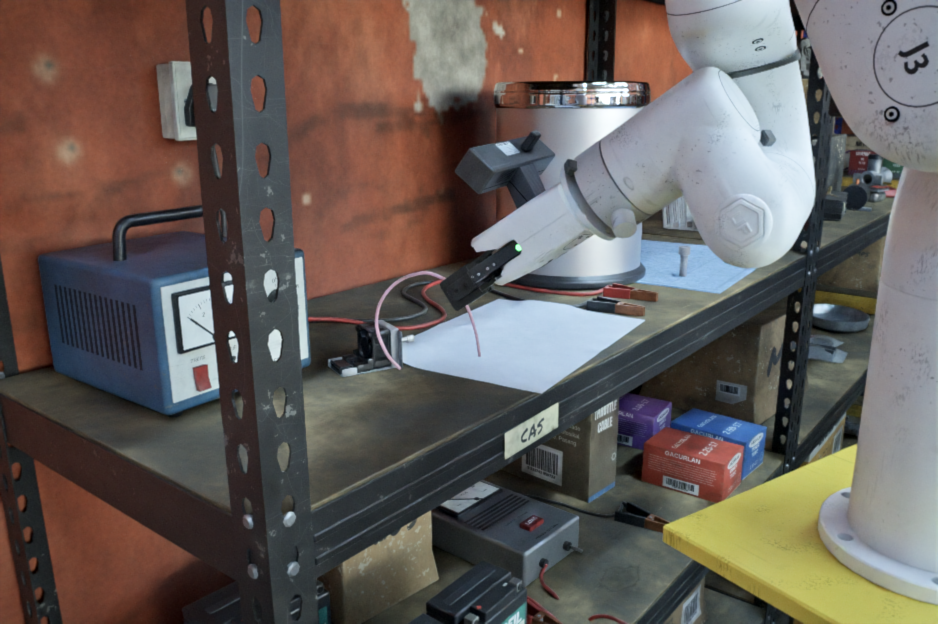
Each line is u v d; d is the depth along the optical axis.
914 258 0.397
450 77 1.296
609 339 0.927
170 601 1.031
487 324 0.989
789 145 0.647
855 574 0.432
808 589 0.420
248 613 0.557
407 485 0.629
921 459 0.407
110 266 0.705
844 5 0.331
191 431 0.678
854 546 0.441
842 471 0.552
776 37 0.574
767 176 0.565
